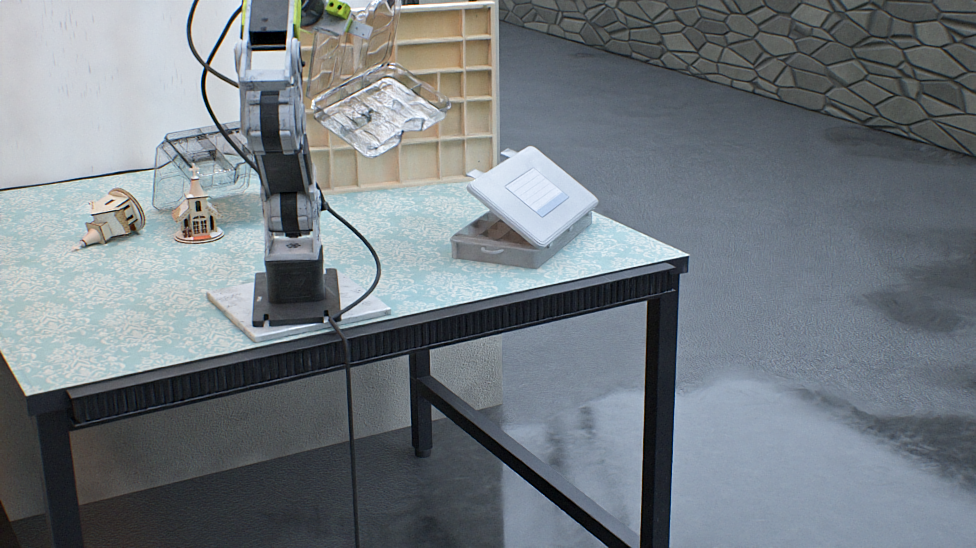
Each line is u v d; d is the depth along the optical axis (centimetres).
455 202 252.6
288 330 190.5
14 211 250.1
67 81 265.3
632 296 215.1
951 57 589.2
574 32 868.4
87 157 271.6
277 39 179.1
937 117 602.4
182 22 273.8
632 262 219.3
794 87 685.5
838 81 655.8
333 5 201.5
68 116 267.3
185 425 313.9
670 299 224.6
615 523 254.7
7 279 214.7
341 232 236.0
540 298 205.8
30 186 280.6
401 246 228.3
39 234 236.7
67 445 178.7
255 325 191.1
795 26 676.9
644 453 236.6
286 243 199.8
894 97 624.0
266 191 192.6
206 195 230.7
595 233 233.9
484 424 295.3
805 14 668.7
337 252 225.6
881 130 636.2
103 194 260.2
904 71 615.6
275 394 322.7
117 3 265.5
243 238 233.3
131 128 274.4
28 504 301.4
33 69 260.7
